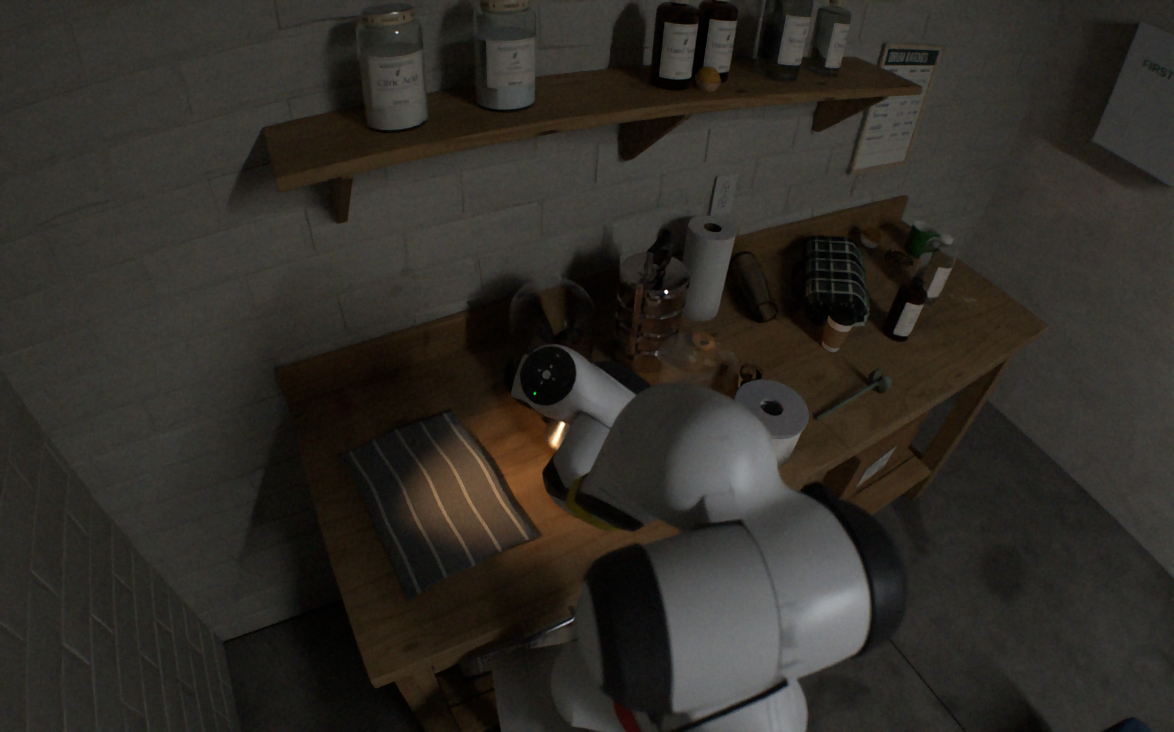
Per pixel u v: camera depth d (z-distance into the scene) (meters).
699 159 1.386
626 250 1.462
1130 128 1.548
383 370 1.307
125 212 0.851
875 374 1.309
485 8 0.824
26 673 0.660
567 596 0.959
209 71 0.793
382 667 0.853
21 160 0.710
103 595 1.008
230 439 1.240
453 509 1.068
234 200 0.939
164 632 1.245
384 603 0.932
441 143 0.836
